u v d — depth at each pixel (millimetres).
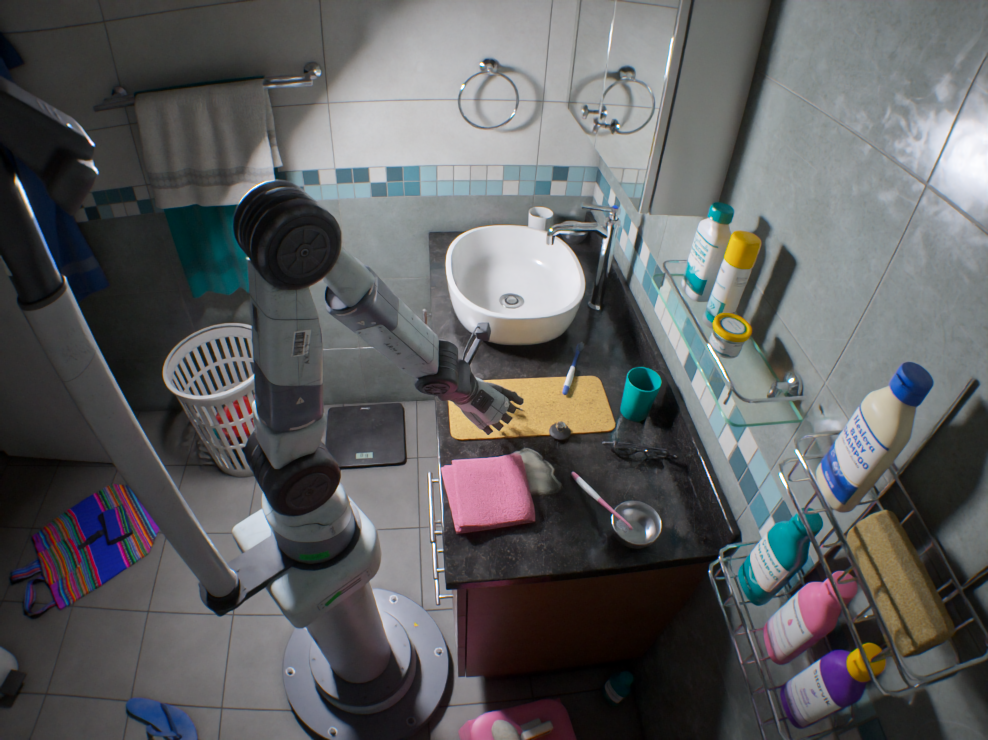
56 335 442
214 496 1874
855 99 577
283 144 1479
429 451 2089
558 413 1199
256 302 626
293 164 1526
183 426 2094
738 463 936
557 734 1184
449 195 1663
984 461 436
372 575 968
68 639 1417
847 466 541
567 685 1489
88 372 486
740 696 891
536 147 1583
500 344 1358
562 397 1234
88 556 1620
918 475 527
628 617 1162
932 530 501
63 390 1637
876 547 481
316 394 723
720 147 879
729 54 765
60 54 1167
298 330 644
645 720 1361
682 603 1150
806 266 724
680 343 1159
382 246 1758
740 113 837
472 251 1520
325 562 909
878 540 482
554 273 1515
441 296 1487
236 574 859
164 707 1298
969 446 455
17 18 1088
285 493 764
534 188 1678
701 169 906
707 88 804
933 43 444
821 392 707
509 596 998
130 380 2009
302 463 759
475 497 1014
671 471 1103
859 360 627
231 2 1182
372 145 1521
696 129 854
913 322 531
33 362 1541
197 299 1800
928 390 450
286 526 830
